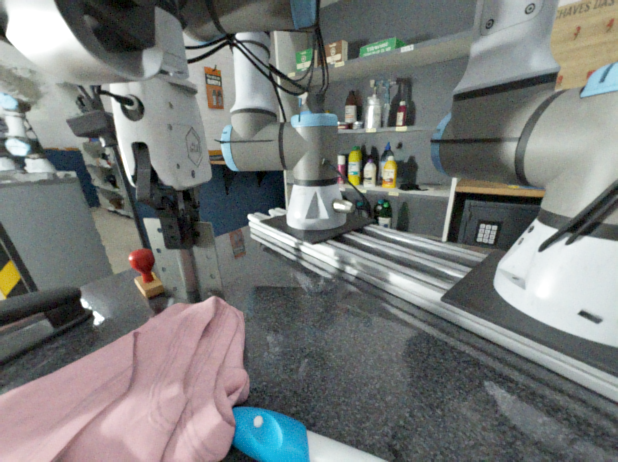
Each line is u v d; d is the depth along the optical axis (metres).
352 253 0.405
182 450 0.159
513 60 0.250
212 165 1.558
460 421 0.189
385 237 0.474
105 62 0.111
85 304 0.344
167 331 0.241
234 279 0.392
